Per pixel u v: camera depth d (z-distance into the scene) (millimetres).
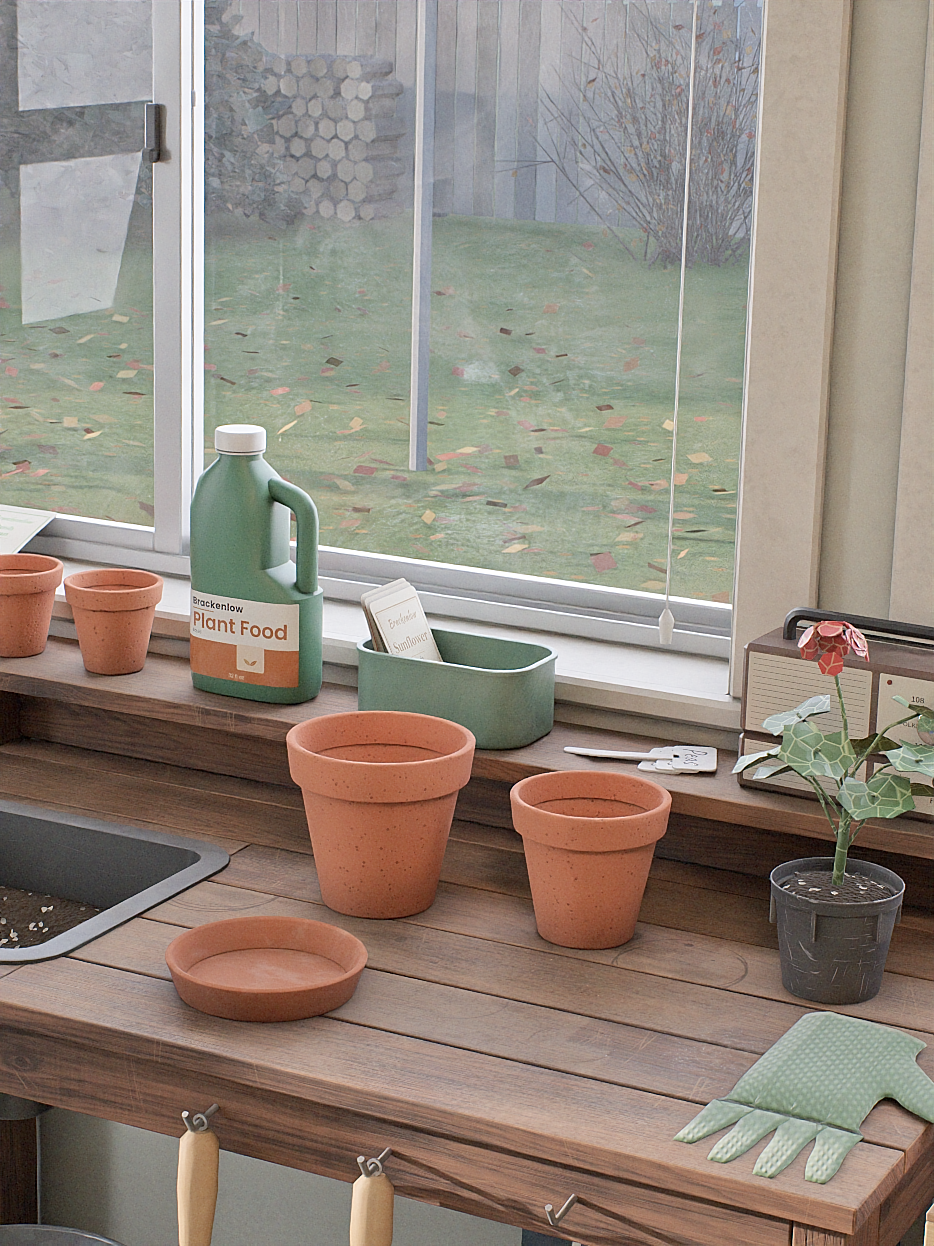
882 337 2167
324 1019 1954
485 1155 1828
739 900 2215
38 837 2362
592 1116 1807
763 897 2223
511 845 2332
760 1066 1868
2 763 2519
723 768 2227
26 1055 1996
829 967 1993
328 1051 1899
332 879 2151
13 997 1979
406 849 2128
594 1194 1794
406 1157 1858
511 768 2232
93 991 1994
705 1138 1779
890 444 2183
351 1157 1880
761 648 2143
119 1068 1958
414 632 2332
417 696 2273
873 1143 1782
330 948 2047
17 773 2491
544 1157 1784
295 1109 1893
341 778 2096
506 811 2370
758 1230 1743
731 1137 1779
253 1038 1918
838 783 2007
